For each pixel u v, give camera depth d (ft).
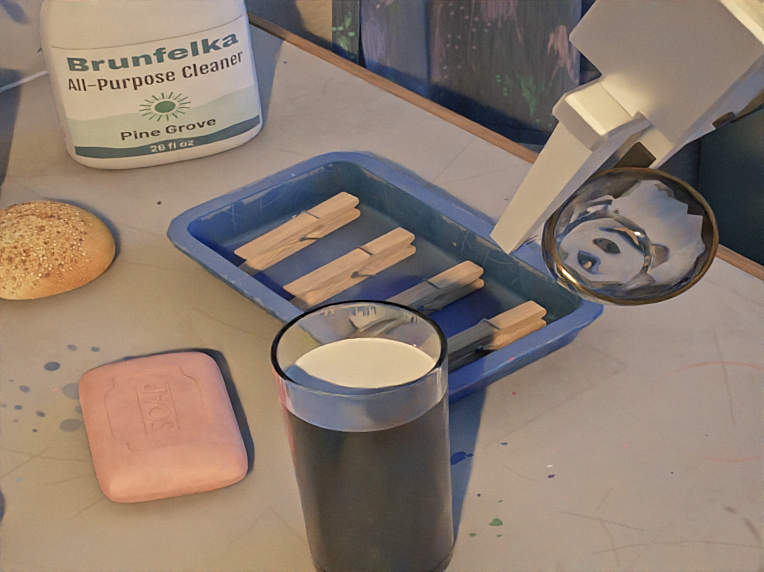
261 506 2.627
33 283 2.991
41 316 3.006
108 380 2.744
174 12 3.112
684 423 2.723
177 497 2.650
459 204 3.202
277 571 2.523
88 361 2.907
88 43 3.116
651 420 2.733
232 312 2.990
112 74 3.165
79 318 2.997
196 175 3.314
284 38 3.699
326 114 3.457
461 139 3.366
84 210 3.118
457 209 3.035
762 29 1.347
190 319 2.981
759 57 1.360
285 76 3.576
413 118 3.431
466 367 2.713
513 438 2.717
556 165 1.656
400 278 3.021
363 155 3.177
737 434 2.698
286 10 4.066
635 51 1.471
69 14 3.090
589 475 2.645
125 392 2.719
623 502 2.597
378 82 3.541
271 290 2.885
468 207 3.193
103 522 2.615
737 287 2.978
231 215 3.093
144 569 2.536
